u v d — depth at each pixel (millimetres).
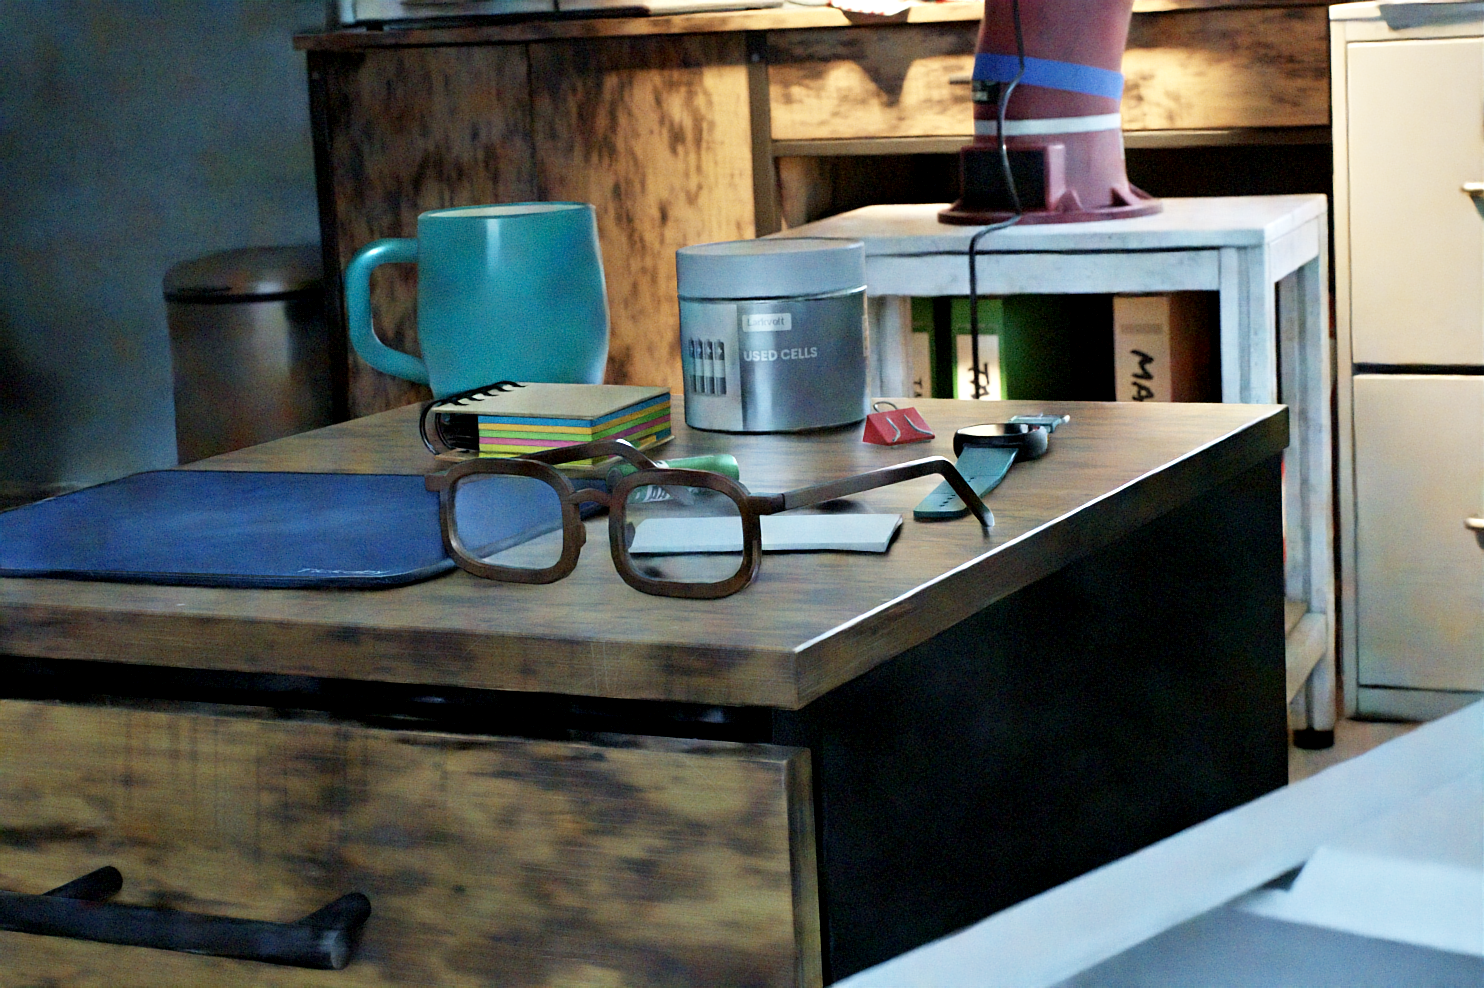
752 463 1161
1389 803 406
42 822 972
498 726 901
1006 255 2628
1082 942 354
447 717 1170
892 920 905
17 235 4481
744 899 855
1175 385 3310
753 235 3405
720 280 1231
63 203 4431
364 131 3621
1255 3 3072
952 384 3455
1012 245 2623
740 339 1231
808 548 969
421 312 1291
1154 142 3169
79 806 963
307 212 4235
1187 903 369
